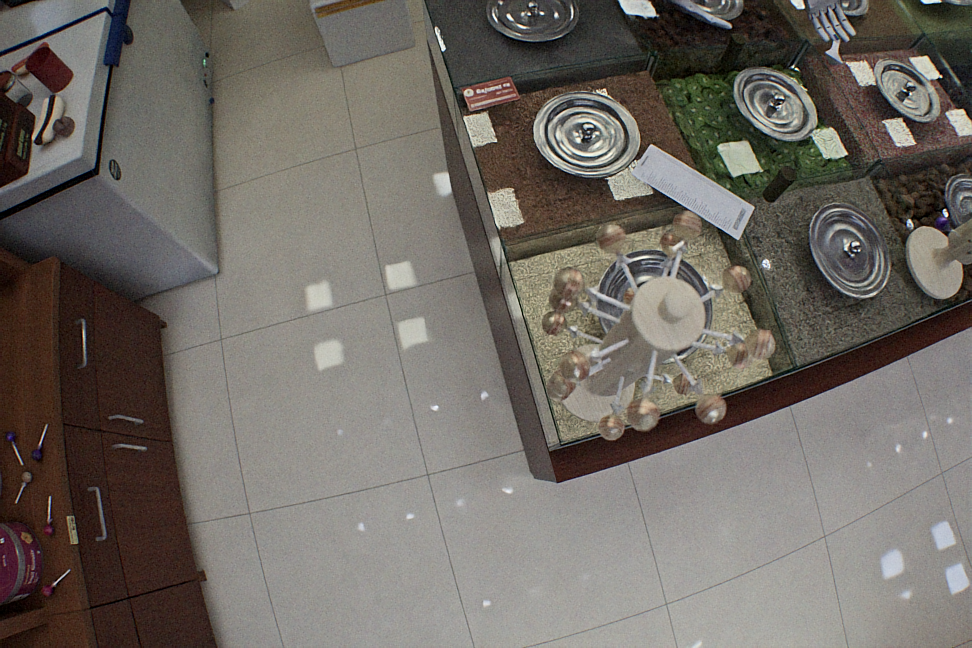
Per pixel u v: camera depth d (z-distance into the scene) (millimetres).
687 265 837
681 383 626
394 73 2064
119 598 1071
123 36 1225
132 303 1557
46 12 1209
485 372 1718
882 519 1517
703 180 881
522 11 1010
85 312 1286
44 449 1033
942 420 1597
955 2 1028
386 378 1722
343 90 2050
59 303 1173
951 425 1589
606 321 816
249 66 2120
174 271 1692
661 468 1615
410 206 1888
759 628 1448
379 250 1846
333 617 1514
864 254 844
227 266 1851
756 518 1553
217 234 1889
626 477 1612
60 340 1147
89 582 989
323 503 1617
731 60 922
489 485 1621
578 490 1607
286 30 2172
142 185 1343
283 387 1723
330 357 1747
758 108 934
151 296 1831
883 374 1660
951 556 1456
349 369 1734
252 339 1772
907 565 1461
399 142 1966
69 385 1146
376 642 1490
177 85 1676
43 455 1029
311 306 1798
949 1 1028
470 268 1816
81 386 1196
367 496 1620
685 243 498
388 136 1976
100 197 1200
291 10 2211
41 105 1095
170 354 1766
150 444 1464
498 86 945
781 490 1573
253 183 1944
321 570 1557
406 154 1950
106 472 1205
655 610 1490
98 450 1198
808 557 1503
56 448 1034
